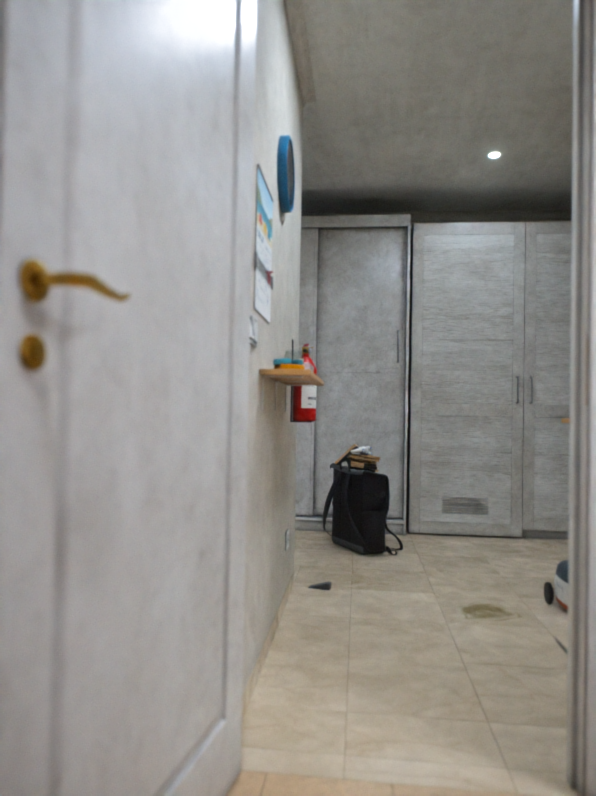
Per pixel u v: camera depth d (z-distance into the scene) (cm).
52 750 75.9
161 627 102.6
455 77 287.5
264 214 187.3
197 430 115.9
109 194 85.6
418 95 304.5
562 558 363.2
